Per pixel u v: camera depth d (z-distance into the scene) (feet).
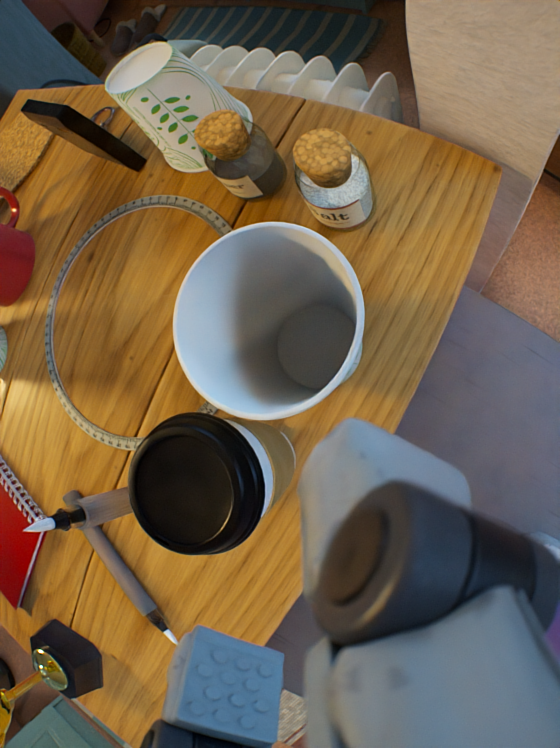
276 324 0.880
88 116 1.179
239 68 1.526
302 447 0.905
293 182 0.934
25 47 1.752
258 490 0.592
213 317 0.680
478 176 0.801
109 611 1.054
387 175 0.867
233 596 0.939
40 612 1.157
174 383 1.003
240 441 0.603
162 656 0.997
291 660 1.315
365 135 0.884
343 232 0.895
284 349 0.904
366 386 0.869
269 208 0.949
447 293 0.824
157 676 1.003
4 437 1.202
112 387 1.060
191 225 1.009
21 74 1.636
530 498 1.111
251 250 0.627
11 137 1.314
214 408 0.963
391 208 0.864
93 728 4.173
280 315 0.871
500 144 0.749
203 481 0.592
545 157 0.668
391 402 0.853
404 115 3.274
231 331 0.735
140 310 1.042
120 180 1.094
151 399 1.031
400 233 0.857
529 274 2.938
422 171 0.843
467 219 0.812
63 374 1.117
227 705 0.169
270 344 0.878
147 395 1.025
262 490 0.598
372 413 0.863
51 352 1.130
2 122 1.402
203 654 0.196
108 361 1.067
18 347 1.190
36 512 1.131
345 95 1.446
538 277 2.911
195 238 1.004
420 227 0.844
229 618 0.940
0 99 1.496
